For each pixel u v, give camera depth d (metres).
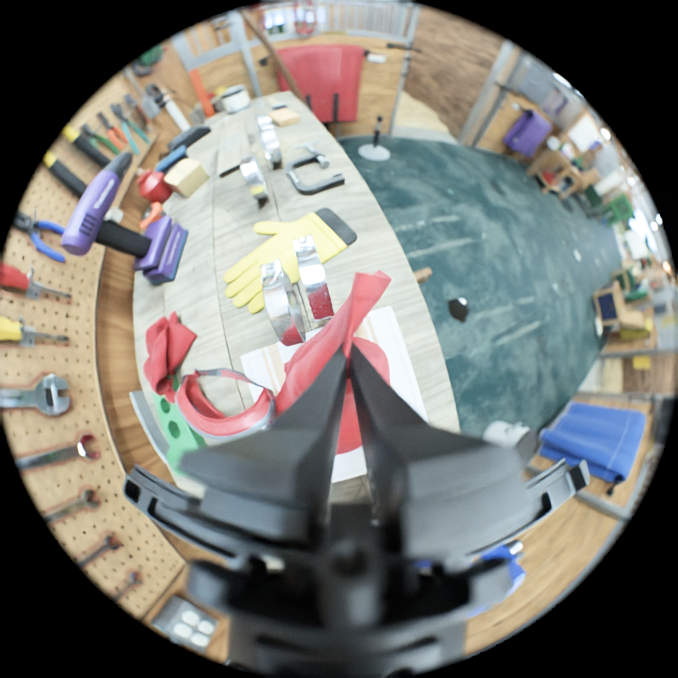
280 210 0.308
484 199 1.325
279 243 0.294
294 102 0.374
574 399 1.028
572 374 1.144
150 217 0.274
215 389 0.277
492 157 1.443
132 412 0.238
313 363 0.135
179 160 0.307
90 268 0.155
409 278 0.294
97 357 0.169
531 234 1.299
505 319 1.201
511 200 1.345
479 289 1.223
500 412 1.131
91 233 0.092
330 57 0.350
